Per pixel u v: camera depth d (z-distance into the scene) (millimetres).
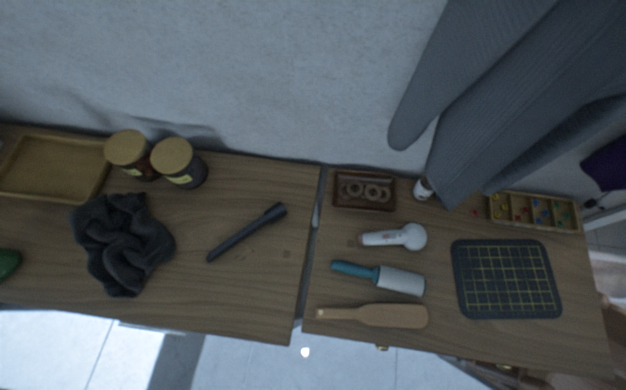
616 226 1656
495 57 287
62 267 758
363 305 710
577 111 388
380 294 752
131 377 1307
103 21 522
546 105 310
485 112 376
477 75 317
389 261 787
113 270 701
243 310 728
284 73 577
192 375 1316
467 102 385
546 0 228
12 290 733
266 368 1334
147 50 572
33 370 1308
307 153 867
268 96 650
